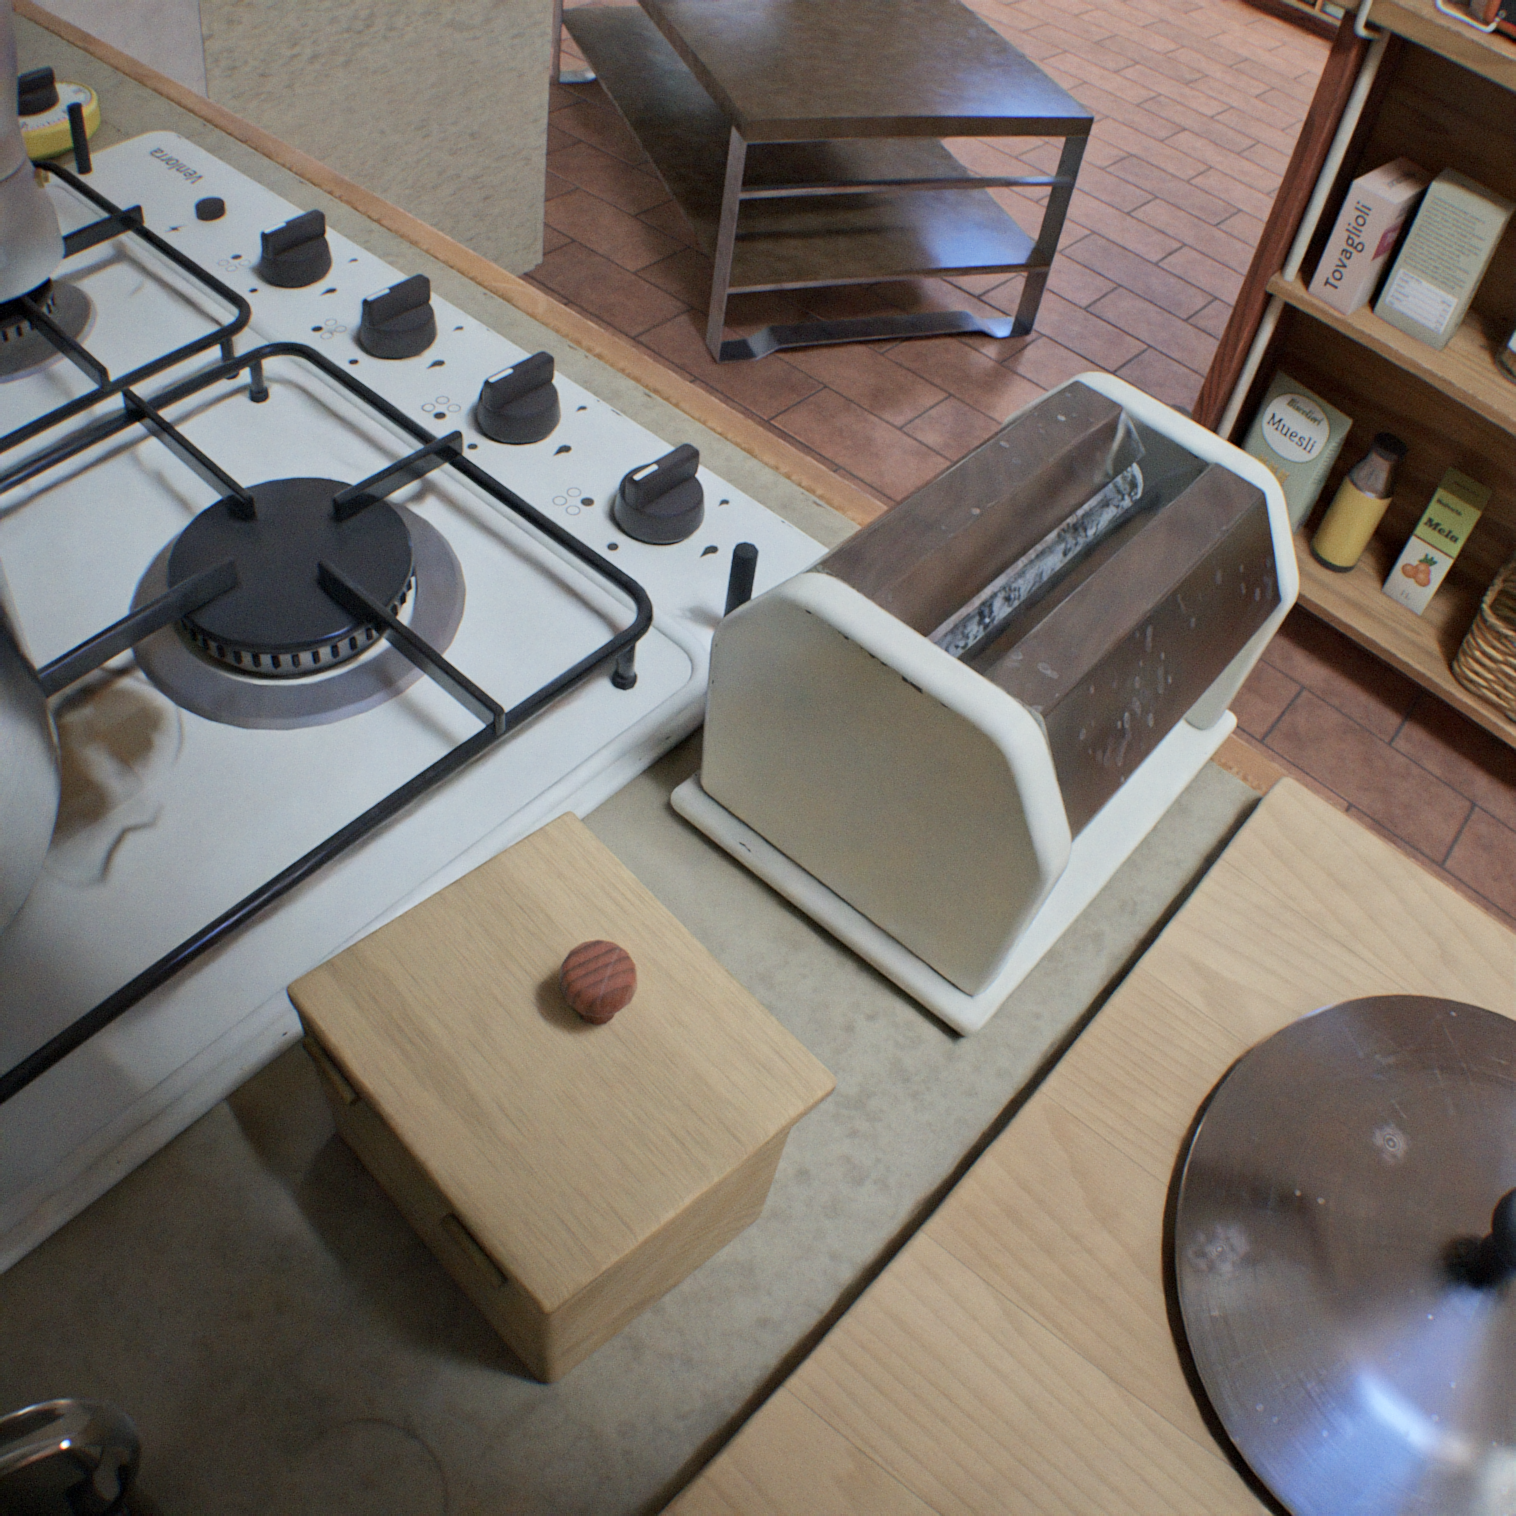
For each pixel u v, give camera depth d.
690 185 2.295
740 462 0.626
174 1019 0.401
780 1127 0.327
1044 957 0.470
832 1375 0.347
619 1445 0.344
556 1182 0.309
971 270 2.243
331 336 0.643
